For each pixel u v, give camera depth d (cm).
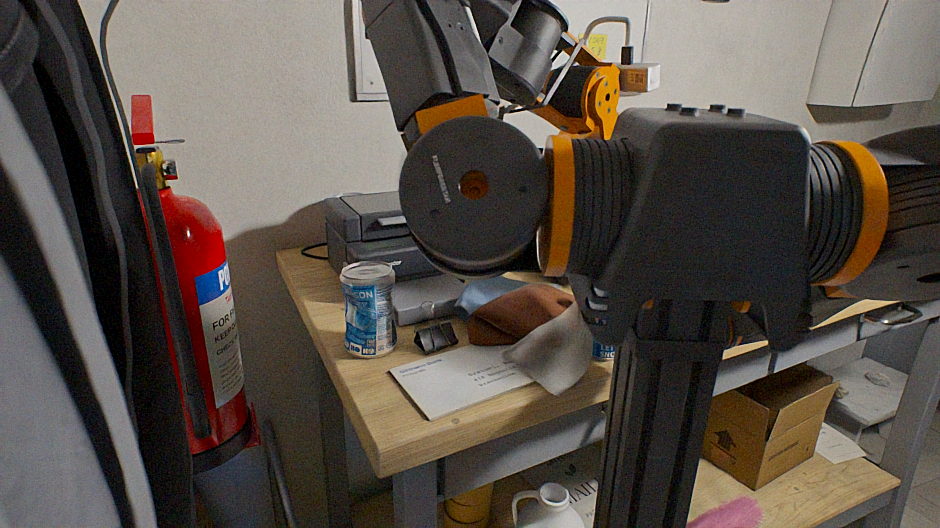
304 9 95.4
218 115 94.2
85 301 16.4
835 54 161.6
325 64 99.8
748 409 131.1
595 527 51.3
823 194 33.4
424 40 37.1
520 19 47.3
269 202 102.8
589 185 33.8
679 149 31.6
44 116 30.4
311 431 123.0
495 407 59.6
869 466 145.3
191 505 48.0
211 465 75.9
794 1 153.8
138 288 38.5
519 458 71.4
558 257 35.1
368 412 58.3
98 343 17.0
